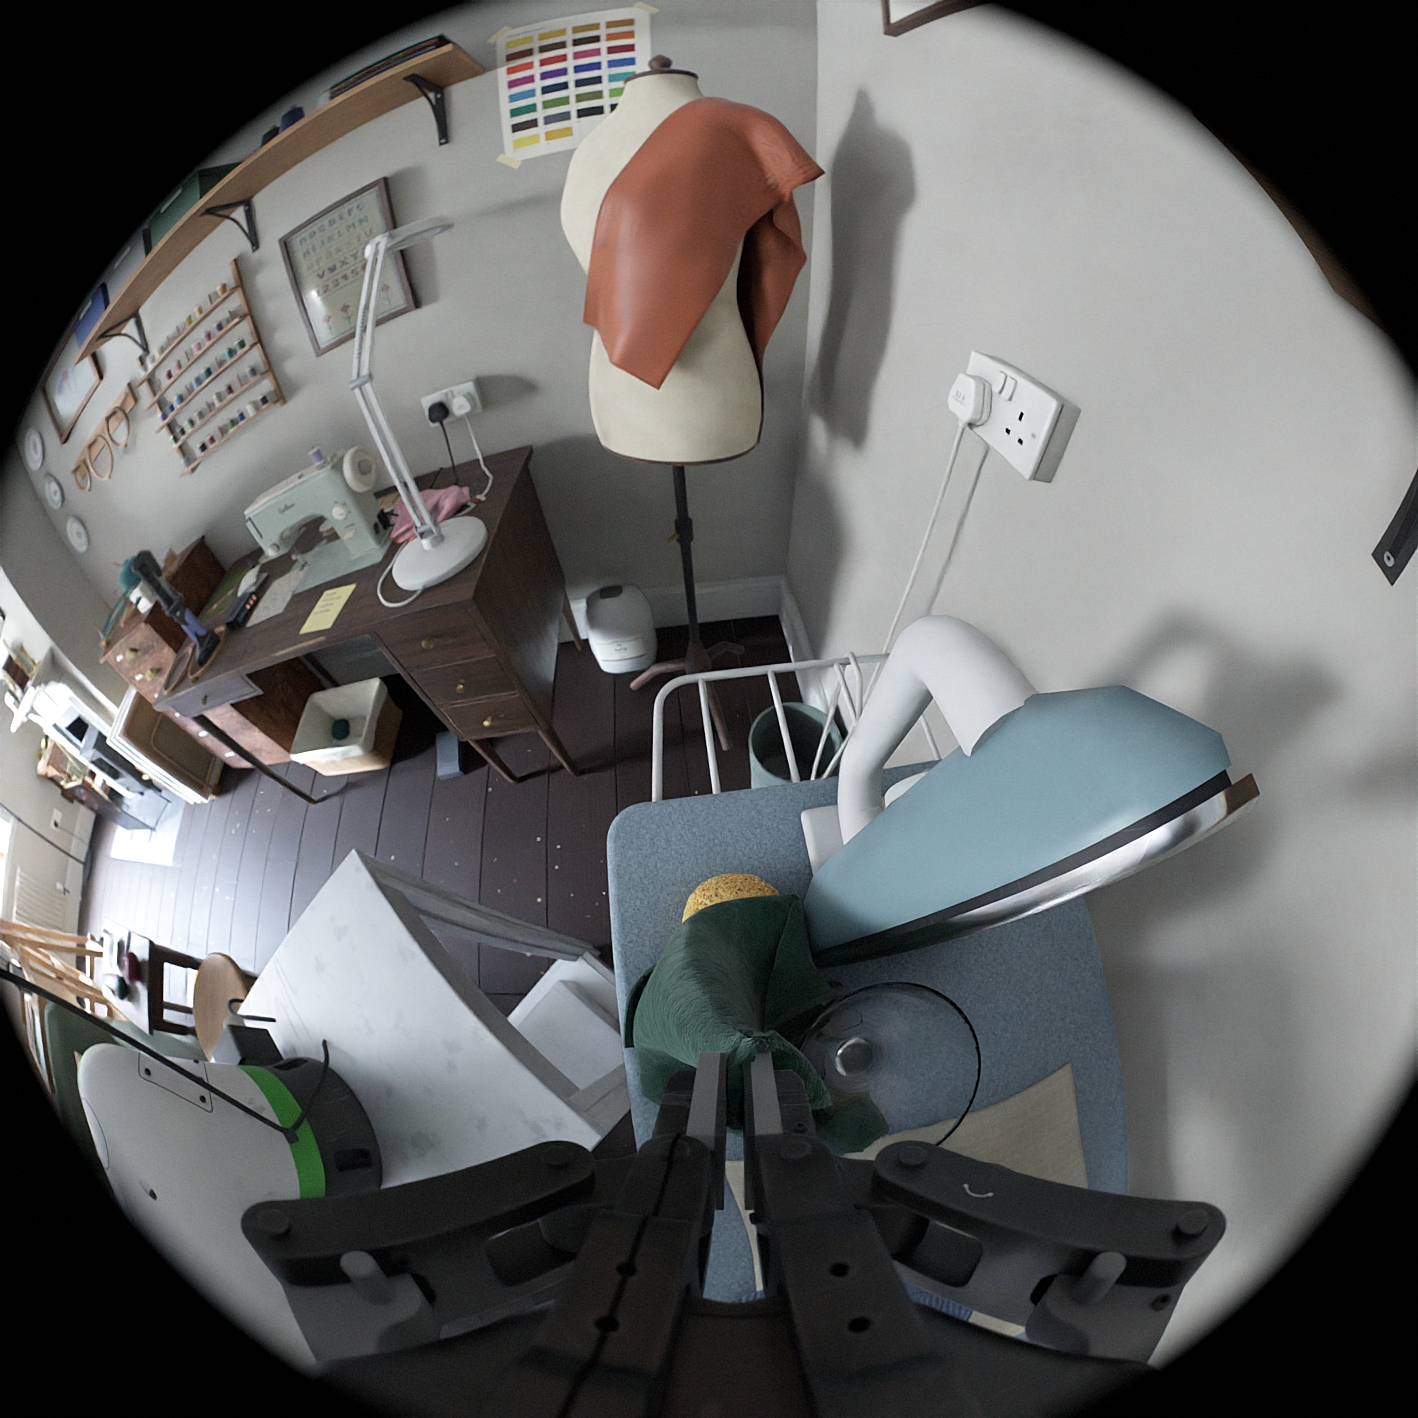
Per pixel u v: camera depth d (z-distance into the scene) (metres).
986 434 0.361
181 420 0.437
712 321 0.491
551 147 0.343
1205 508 0.177
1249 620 0.164
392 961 0.292
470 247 0.504
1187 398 0.153
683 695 1.472
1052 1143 0.190
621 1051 0.741
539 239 0.538
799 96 0.278
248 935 0.973
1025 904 0.100
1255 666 0.164
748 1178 0.059
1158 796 0.072
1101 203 0.103
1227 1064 0.139
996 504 0.423
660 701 0.418
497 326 0.692
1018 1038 0.242
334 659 1.408
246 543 0.883
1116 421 0.228
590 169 0.282
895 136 0.234
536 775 1.330
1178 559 0.215
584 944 0.990
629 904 0.306
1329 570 0.089
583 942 1.001
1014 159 0.135
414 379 0.732
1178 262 0.086
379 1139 0.205
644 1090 0.222
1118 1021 0.280
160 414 0.350
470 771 1.337
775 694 0.421
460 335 0.681
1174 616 0.232
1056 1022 0.243
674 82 0.164
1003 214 0.204
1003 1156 0.193
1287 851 0.137
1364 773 0.077
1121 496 0.253
